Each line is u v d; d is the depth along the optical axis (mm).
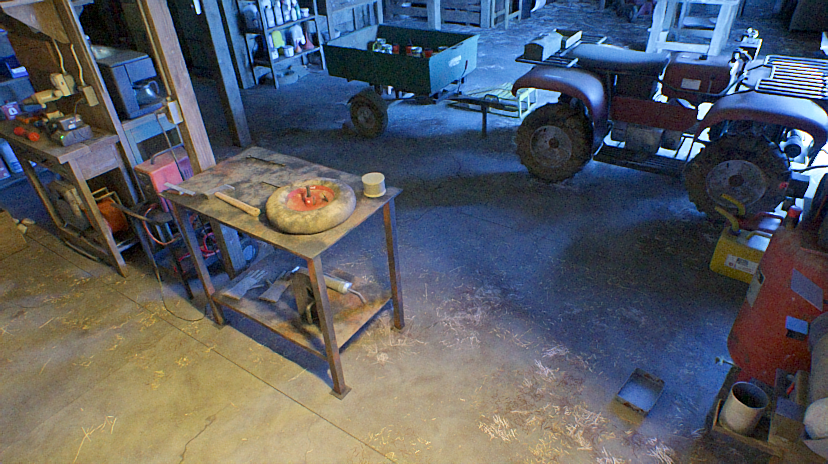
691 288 2921
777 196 3151
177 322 2897
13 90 4347
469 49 4709
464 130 4930
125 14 7057
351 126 4998
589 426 2224
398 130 5004
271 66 6080
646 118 3614
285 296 2682
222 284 3159
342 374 2377
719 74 3318
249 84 6346
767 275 1964
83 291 3170
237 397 2444
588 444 2152
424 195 3939
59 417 2400
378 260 3284
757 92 3047
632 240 3328
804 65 3560
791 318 1314
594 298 2892
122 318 2947
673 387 2370
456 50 4520
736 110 3022
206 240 3313
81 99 2803
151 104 3080
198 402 2431
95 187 3551
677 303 2826
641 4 7828
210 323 2876
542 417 2272
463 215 3676
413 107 5502
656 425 2212
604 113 3677
